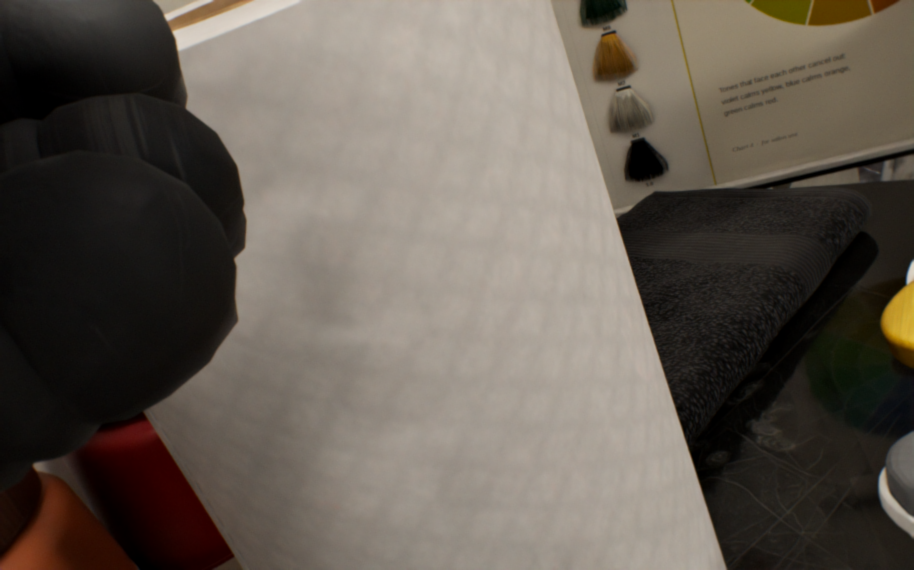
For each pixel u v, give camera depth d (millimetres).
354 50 141
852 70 506
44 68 52
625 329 197
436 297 159
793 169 536
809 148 533
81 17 53
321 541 182
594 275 185
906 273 418
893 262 430
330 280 153
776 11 498
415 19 145
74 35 52
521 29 164
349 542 180
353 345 159
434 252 157
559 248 175
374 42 142
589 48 530
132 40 54
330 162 145
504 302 167
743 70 518
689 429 352
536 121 168
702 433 370
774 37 505
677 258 456
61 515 296
